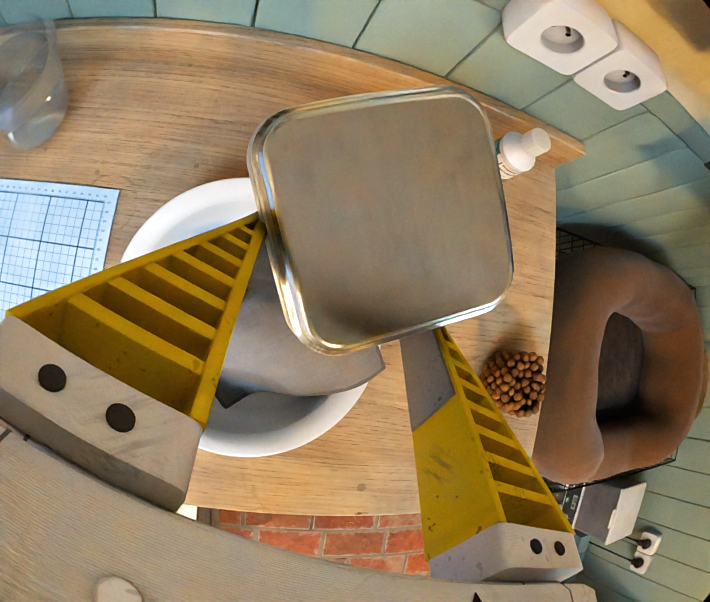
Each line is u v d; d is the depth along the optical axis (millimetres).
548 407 602
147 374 66
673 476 1009
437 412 119
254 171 114
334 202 115
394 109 112
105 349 63
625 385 854
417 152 116
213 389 65
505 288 132
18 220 347
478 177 122
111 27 320
